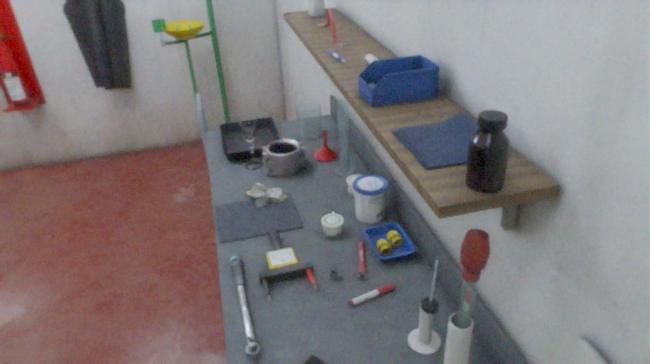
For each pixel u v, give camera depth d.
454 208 0.813
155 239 3.083
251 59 4.000
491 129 0.780
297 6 2.974
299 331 1.277
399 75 1.143
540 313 0.984
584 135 0.783
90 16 3.483
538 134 0.897
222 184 1.928
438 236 1.429
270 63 4.052
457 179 0.874
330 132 2.276
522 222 0.994
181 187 3.604
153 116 4.041
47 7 3.488
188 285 2.710
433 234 1.431
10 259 2.986
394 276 1.435
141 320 2.506
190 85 3.988
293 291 1.403
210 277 2.756
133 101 3.945
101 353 2.339
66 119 3.892
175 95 3.999
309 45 1.637
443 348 1.208
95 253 2.993
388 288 1.373
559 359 0.947
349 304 1.346
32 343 2.414
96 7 3.471
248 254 1.554
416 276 1.430
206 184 3.622
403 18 1.419
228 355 1.224
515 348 1.076
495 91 1.012
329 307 1.344
